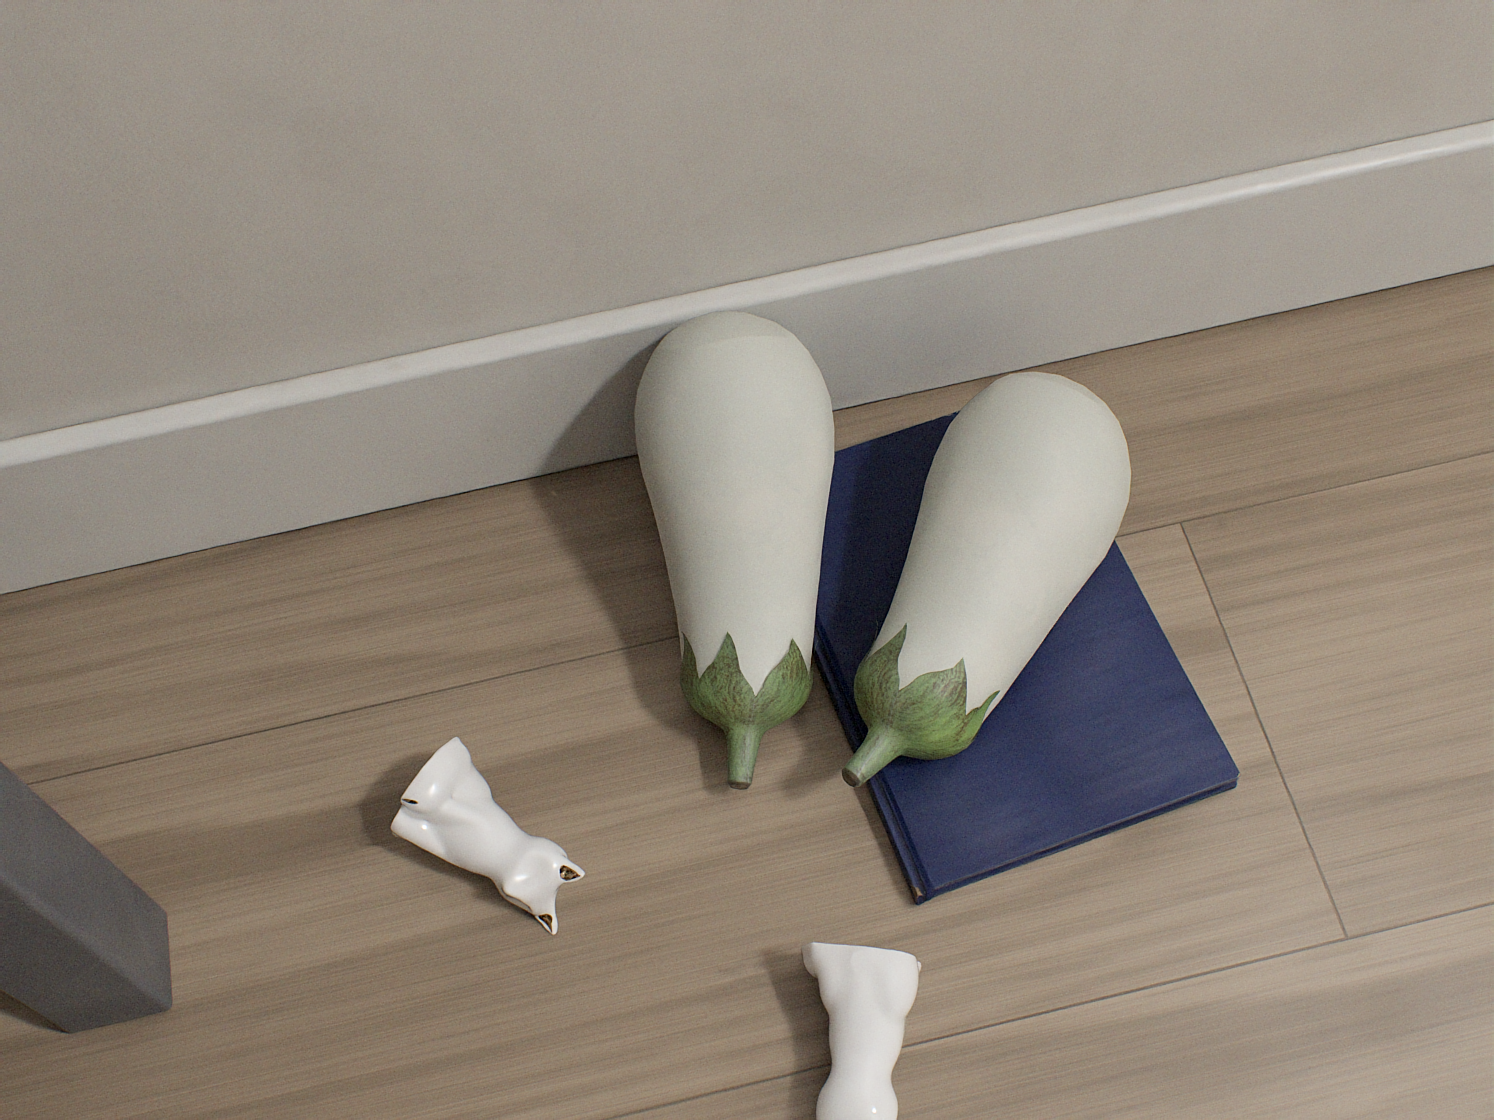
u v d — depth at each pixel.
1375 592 0.707
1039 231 0.690
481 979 0.650
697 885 0.663
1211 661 0.696
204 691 0.714
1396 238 0.743
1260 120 0.676
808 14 0.579
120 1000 0.629
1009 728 0.675
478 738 0.697
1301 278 0.753
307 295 0.641
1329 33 0.643
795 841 0.669
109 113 0.549
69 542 0.717
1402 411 0.747
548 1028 0.640
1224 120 0.671
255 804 0.689
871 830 0.670
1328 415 0.748
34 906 0.545
